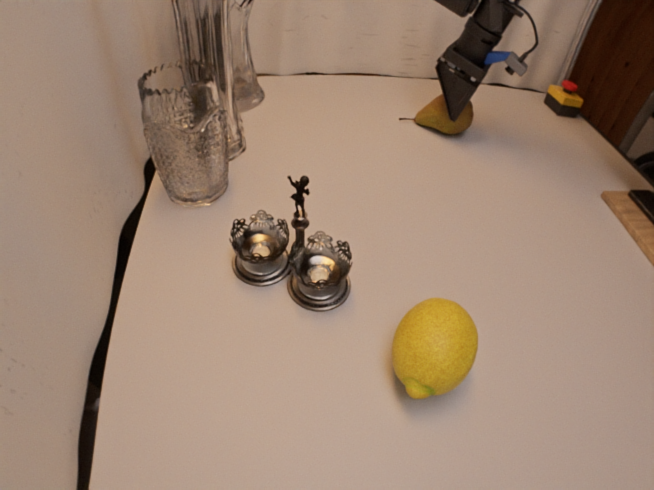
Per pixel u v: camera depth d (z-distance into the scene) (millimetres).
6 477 174
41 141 242
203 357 331
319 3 672
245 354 337
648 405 300
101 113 353
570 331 366
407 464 274
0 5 194
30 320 221
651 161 1393
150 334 342
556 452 274
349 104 687
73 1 263
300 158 554
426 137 622
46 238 246
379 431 294
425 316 299
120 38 392
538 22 716
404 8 689
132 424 278
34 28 226
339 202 490
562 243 464
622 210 508
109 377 305
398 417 303
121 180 422
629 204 522
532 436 286
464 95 539
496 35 476
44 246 243
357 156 566
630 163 663
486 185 539
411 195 509
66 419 248
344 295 386
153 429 278
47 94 250
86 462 351
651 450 271
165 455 264
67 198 288
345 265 380
